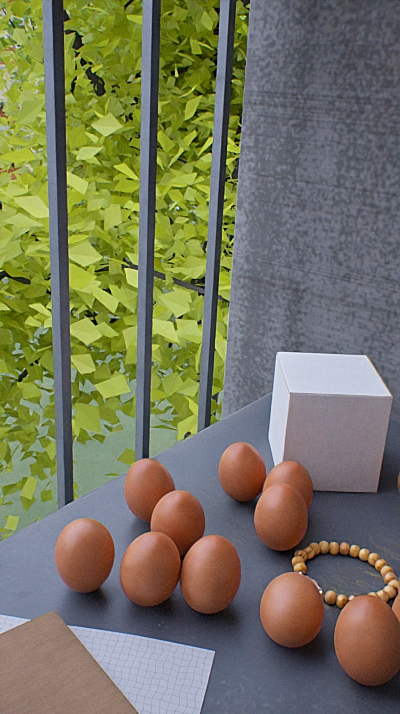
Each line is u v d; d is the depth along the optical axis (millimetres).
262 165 857
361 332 834
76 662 446
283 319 899
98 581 497
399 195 760
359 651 425
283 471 585
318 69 780
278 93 818
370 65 743
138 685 436
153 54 631
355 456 641
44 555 551
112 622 487
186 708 422
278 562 556
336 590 529
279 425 670
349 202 799
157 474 574
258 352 938
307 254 851
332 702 433
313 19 768
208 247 791
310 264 852
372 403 621
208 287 807
